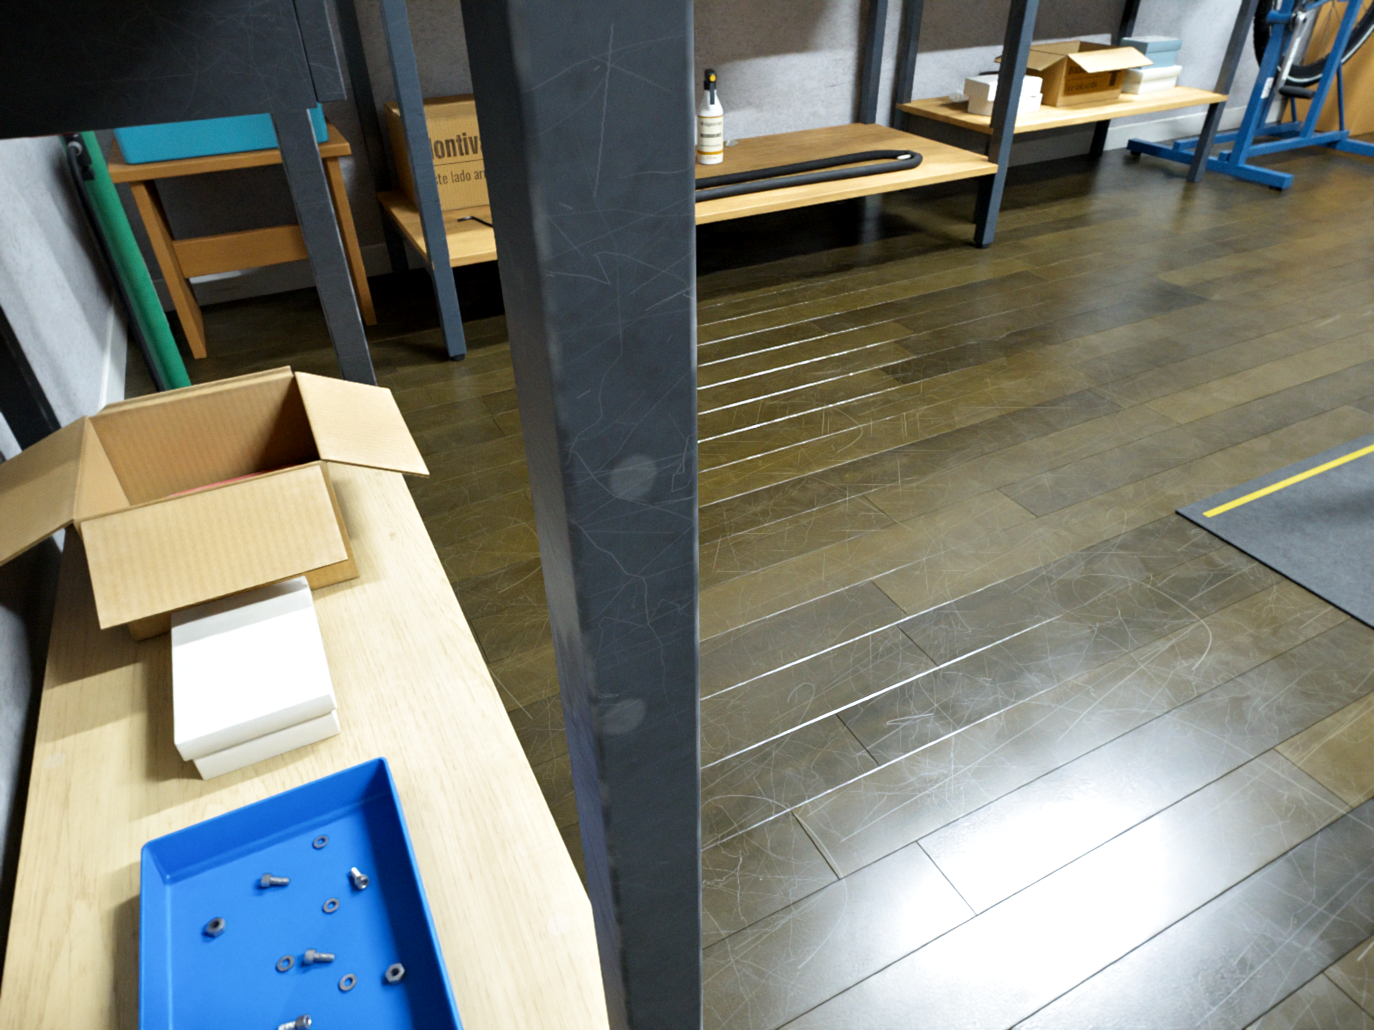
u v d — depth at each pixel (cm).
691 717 26.2
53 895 58.7
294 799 61.0
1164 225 226.6
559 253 16.7
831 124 241.1
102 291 171.9
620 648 23.2
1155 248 212.4
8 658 76.9
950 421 145.0
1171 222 228.5
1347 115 300.6
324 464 78.0
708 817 83.6
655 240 17.5
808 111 235.9
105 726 70.7
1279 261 203.6
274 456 95.5
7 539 72.1
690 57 15.9
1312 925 73.9
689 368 19.5
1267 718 92.3
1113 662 99.4
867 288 194.2
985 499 126.3
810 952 72.8
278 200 189.5
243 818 59.8
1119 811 83.3
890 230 227.1
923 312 182.6
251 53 50.4
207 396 89.2
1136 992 69.7
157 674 75.4
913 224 230.9
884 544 118.0
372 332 179.1
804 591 110.4
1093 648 101.2
